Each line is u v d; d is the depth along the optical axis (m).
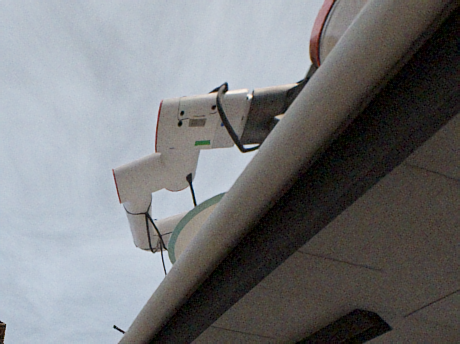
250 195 0.278
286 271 0.369
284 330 0.472
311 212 0.260
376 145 0.227
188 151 0.542
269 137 0.271
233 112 0.473
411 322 0.460
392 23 0.200
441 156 0.273
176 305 0.391
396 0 0.199
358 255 0.356
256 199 0.276
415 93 0.213
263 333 0.478
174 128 0.505
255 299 0.412
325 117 0.231
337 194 0.243
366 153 0.232
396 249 0.352
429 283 0.396
